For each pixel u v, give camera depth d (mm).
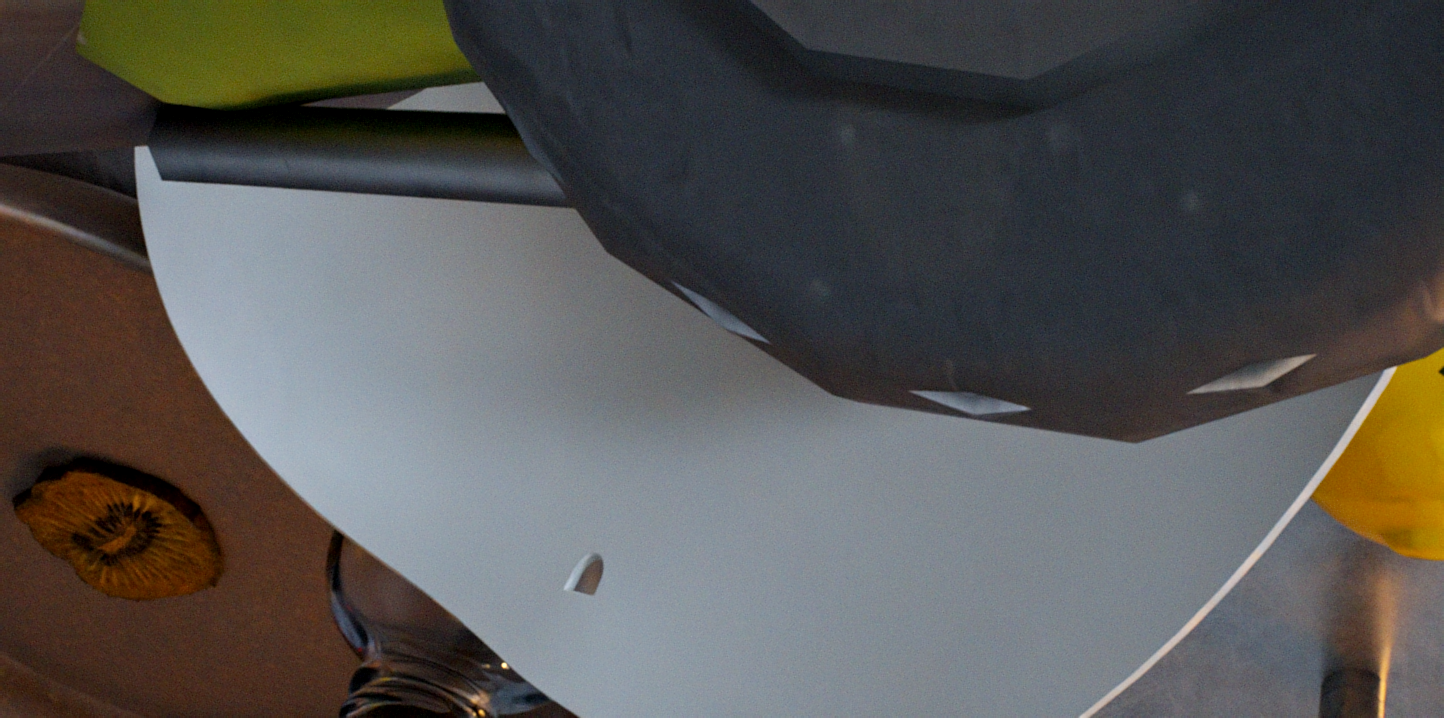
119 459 403
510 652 237
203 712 466
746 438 232
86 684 473
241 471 394
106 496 408
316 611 422
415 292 265
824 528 221
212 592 428
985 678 201
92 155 349
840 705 212
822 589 218
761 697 219
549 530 245
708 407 237
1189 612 187
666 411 242
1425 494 193
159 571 423
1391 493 195
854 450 221
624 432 245
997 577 204
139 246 320
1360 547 333
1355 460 196
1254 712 373
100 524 416
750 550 226
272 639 435
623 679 229
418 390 261
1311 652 356
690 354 242
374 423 261
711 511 232
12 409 401
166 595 430
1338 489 201
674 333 245
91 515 416
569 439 250
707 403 238
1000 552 204
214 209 272
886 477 217
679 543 233
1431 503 193
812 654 217
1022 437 206
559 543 243
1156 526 192
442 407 259
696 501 233
